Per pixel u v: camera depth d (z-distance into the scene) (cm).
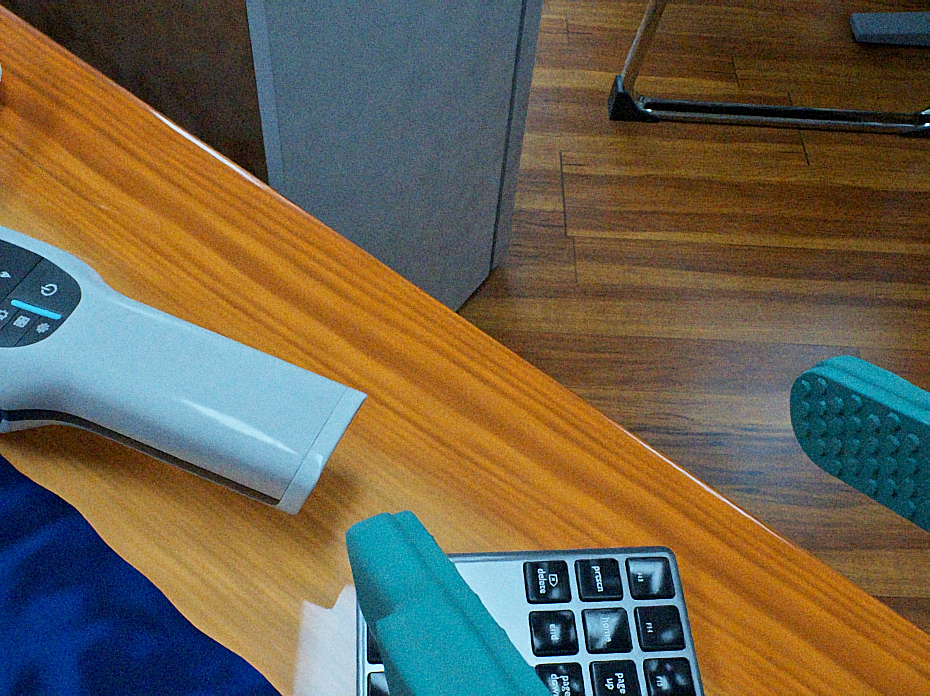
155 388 33.9
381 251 108.9
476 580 35.6
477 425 40.9
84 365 34.2
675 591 35.9
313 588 36.2
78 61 53.1
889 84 181.4
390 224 107.5
